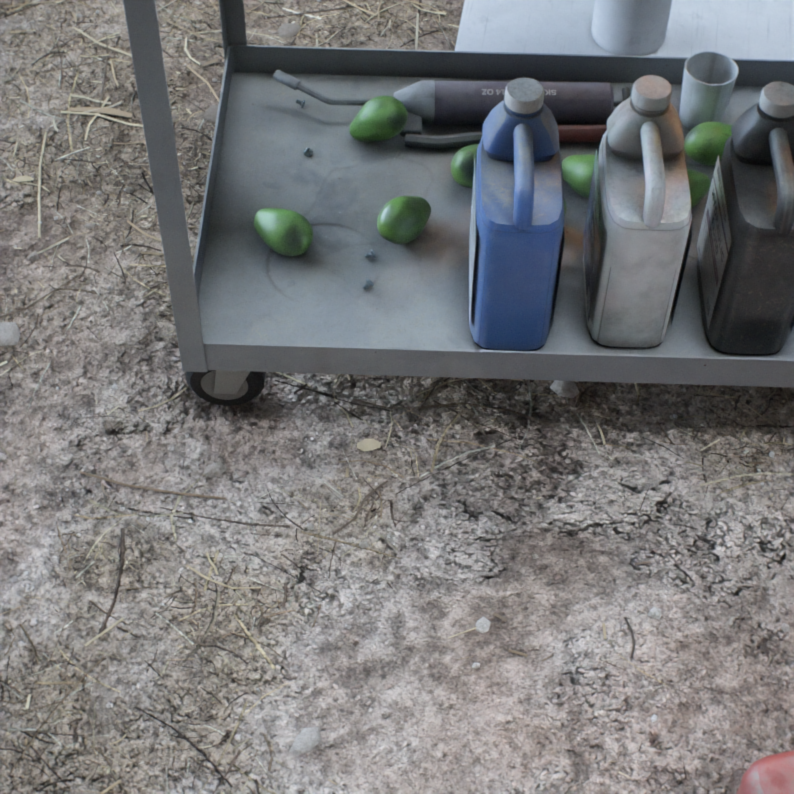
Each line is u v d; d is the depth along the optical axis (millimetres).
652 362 1769
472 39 2388
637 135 1705
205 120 2278
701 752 1639
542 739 1646
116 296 2050
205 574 1774
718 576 1780
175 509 1831
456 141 2036
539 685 1687
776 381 1789
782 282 1717
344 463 1878
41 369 1968
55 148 2235
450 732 1650
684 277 1904
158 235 2124
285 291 1881
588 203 1854
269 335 1835
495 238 1669
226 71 2082
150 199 2169
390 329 1844
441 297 1878
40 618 1734
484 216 1672
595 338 1823
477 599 1757
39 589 1759
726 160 1744
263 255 1920
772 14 2437
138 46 1424
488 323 1781
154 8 1389
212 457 1881
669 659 1710
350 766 1624
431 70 2135
